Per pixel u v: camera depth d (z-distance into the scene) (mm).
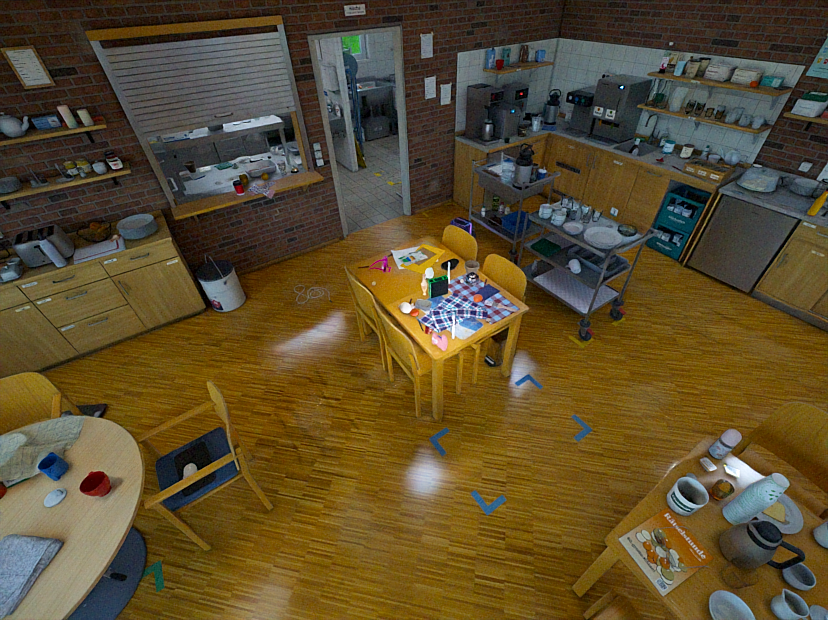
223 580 2104
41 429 2027
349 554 2182
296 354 3346
